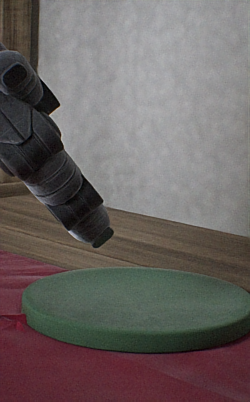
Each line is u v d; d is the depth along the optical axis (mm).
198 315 487
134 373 427
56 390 402
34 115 419
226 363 447
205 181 804
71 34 909
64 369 429
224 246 718
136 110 856
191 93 805
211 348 468
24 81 411
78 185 440
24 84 412
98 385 410
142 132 853
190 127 810
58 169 430
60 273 560
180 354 456
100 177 901
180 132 819
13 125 413
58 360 441
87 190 443
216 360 451
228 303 512
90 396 397
